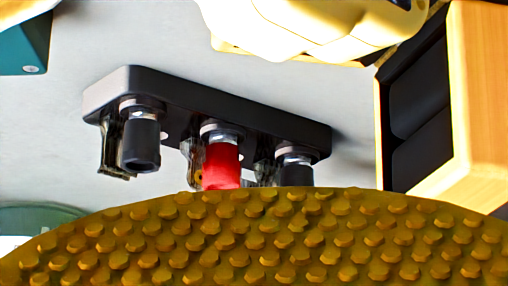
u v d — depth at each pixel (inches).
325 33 12.66
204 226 7.88
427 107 16.11
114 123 19.76
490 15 15.54
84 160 22.73
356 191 8.14
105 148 19.64
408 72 16.62
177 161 22.65
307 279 7.43
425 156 15.84
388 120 17.16
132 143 19.08
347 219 7.93
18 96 20.39
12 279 7.50
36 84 19.97
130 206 8.16
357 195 8.12
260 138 20.45
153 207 8.14
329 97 20.10
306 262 7.56
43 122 21.28
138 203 8.18
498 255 7.54
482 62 15.28
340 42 13.43
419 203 8.00
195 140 20.51
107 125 20.02
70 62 19.25
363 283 7.37
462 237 7.66
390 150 17.02
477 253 7.52
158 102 19.30
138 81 19.16
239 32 12.69
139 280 7.45
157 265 7.60
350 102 20.25
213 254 7.63
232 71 19.38
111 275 7.54
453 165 15.01
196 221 7.98
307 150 20.69
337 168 22.74
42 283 7.46
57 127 21.45
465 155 14.82
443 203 8.04
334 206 8.01
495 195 15.45
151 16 17.89
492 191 15.33
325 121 20.93
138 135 19.11
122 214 8.08
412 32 13.50
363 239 7.74
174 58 19.04
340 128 21.17
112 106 19.51
